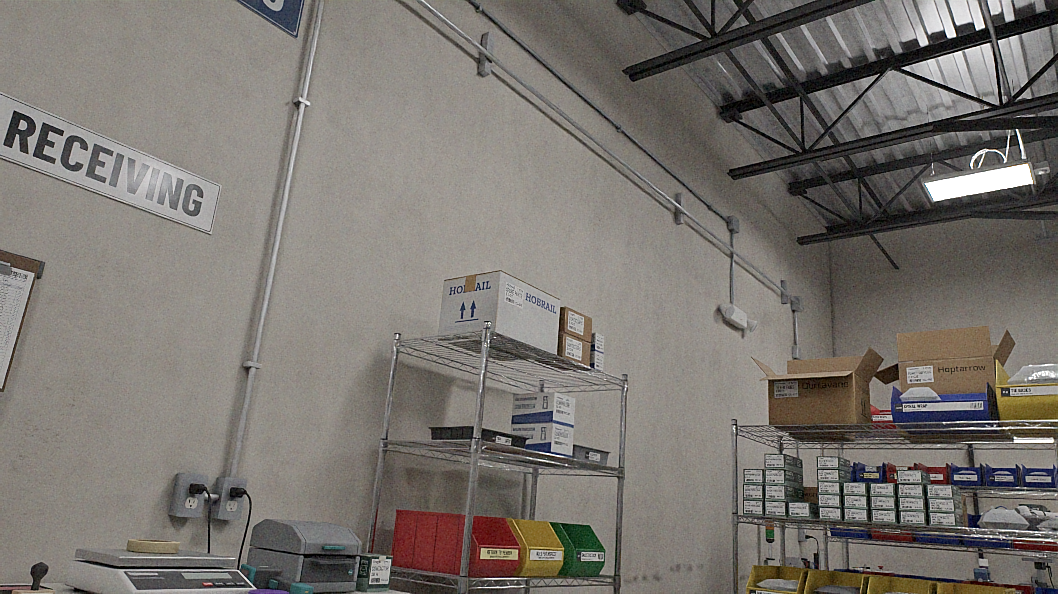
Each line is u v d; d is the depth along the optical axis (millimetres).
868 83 5169
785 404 3196
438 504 2789
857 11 4482
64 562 1789
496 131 3350
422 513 2404
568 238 3713
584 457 2794
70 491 1818
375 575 2085
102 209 1957
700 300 4873
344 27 2705
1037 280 6288
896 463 6558
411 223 2855
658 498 4116
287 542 1928
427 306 2869
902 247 7036
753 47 4827
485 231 3203
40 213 1839
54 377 1820
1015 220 6515
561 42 3885
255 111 2364
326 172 2559
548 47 3780
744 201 5738
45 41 1896
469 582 2869
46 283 1831
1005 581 5854
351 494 2479
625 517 3820
